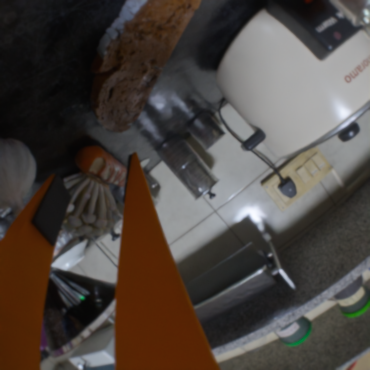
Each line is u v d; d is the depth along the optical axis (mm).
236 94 253
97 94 143
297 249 539
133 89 174
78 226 241
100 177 283
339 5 52
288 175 538
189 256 659
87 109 174
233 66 223
